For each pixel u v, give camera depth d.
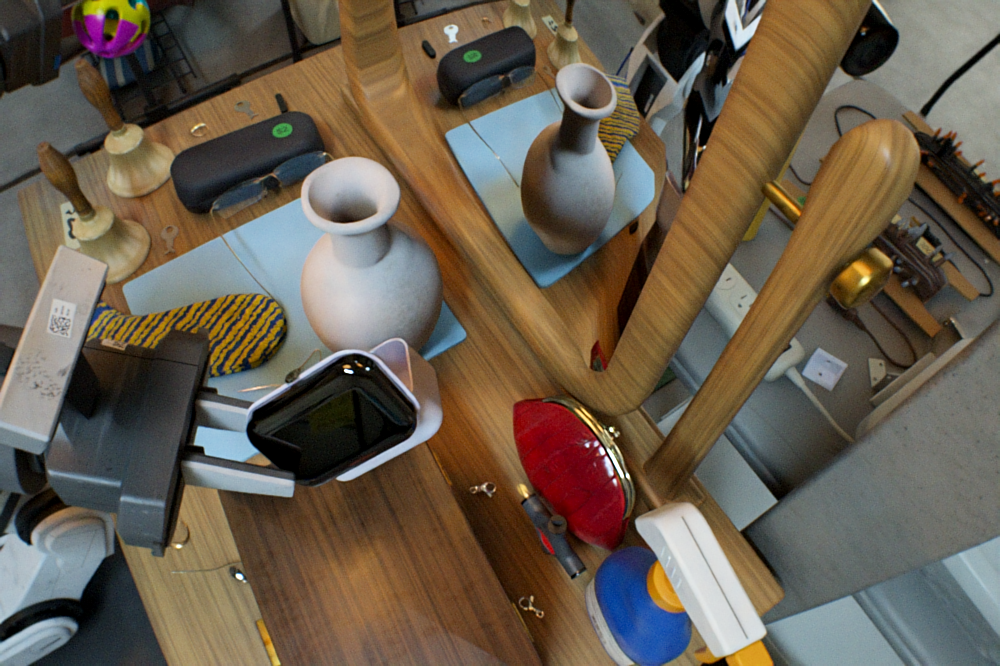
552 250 0.474
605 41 0.334
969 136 1.998
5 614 0.953
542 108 0.409
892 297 0.770
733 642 0.302
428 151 0.586
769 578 0.531
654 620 0.396
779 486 0.700
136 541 0.326
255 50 2.133
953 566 0.533
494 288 0.573
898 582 0.631
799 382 0.719
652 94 0.323
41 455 0.322
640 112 0.336
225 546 0.540
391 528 0.440
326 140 0.761
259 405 0.363
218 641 0.503
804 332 0.772
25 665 1.008
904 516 0.381
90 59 2.137
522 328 0.558
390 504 0.447
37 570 0.911
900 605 0.619
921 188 0.888
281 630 0.406
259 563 0.426
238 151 0.686
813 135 0.931
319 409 0.351
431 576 0.425
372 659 0.399
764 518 0.538
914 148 0.221
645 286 0.391
